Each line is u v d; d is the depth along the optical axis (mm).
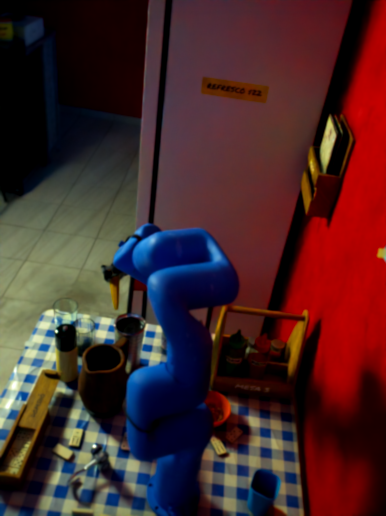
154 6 1387
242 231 1786
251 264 1866
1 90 3149
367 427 913
